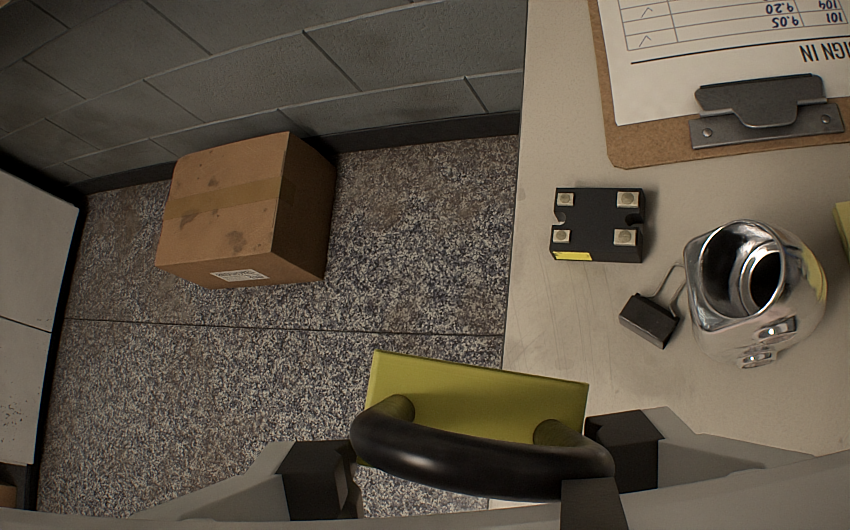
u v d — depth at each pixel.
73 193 1.940
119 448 1.569
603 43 0.448
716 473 0.079
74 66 1.172
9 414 1.583
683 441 0.087
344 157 1.505
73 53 1.122
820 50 0.376
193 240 1.359
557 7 0.477
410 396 0.108
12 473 1.670
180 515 0.075
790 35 0.388
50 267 1.751
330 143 1.462
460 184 1.354
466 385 0.108
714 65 0.407
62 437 1.691
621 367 0.385
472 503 1.156
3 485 1.594
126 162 1.675
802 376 0.337
